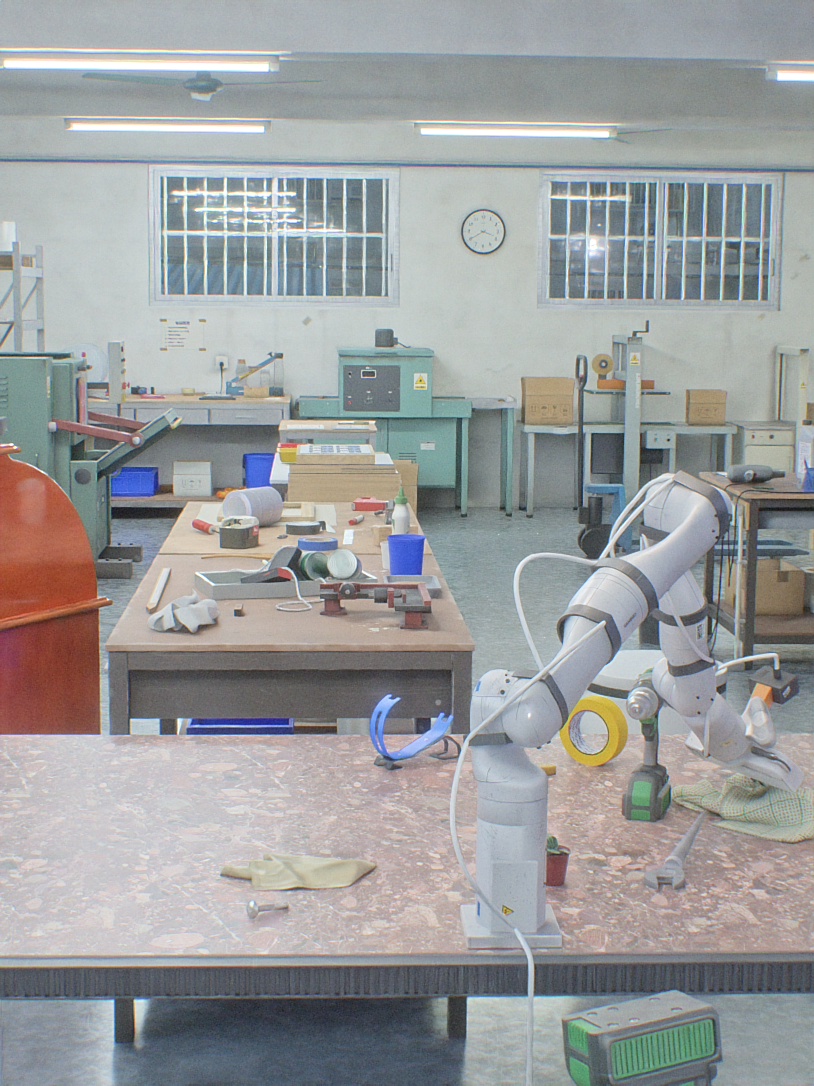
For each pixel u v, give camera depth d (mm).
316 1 7700
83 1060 3670
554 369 13167
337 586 3987
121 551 10424
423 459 12635
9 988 2242
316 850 2709
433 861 2662
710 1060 1286
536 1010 3951
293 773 3142
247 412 12282
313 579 4289
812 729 6542
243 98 10706
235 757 3246
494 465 13242
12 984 2242
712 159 13015
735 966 2281
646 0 7774
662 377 13218
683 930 2380
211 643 3653
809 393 13294
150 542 11245
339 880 2553
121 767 3170
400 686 3724
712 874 2612
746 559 7527
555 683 2288
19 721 4486
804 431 8012
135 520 12313
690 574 2613
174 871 2604
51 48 7670
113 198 12825
